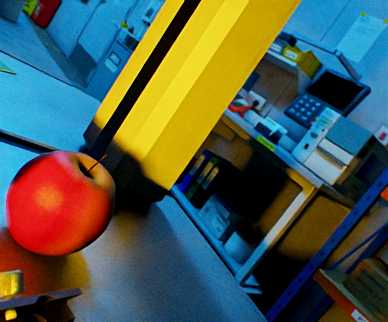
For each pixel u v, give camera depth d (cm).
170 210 40.2
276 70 266.9
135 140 33.1
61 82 59.0
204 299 28.4
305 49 255.3
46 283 19.6
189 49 31.7
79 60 502.2
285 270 215.6
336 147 164.5
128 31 385.0
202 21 31.7
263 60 278.3
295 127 241.3
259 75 255.6
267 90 266.7
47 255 21.6
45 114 41.8
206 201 227.9
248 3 30.4
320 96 207.9
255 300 221.7
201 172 228.8
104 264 24.3
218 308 28.5
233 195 239.0
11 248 20.3
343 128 164.6
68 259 22.5
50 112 43.4
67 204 19.0
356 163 162.4
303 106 210.5
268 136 178.8
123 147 33.8
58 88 54.8
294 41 213.6
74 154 21.6
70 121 45.1
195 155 295.7
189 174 234.1
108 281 23.0
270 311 160.0
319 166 166.7
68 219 19.2
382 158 172.9
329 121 170.2
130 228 30.9
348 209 194.3
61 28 590.7
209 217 209.9
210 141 289.3
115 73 338.9
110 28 469.4
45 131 37.5
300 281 155.2
